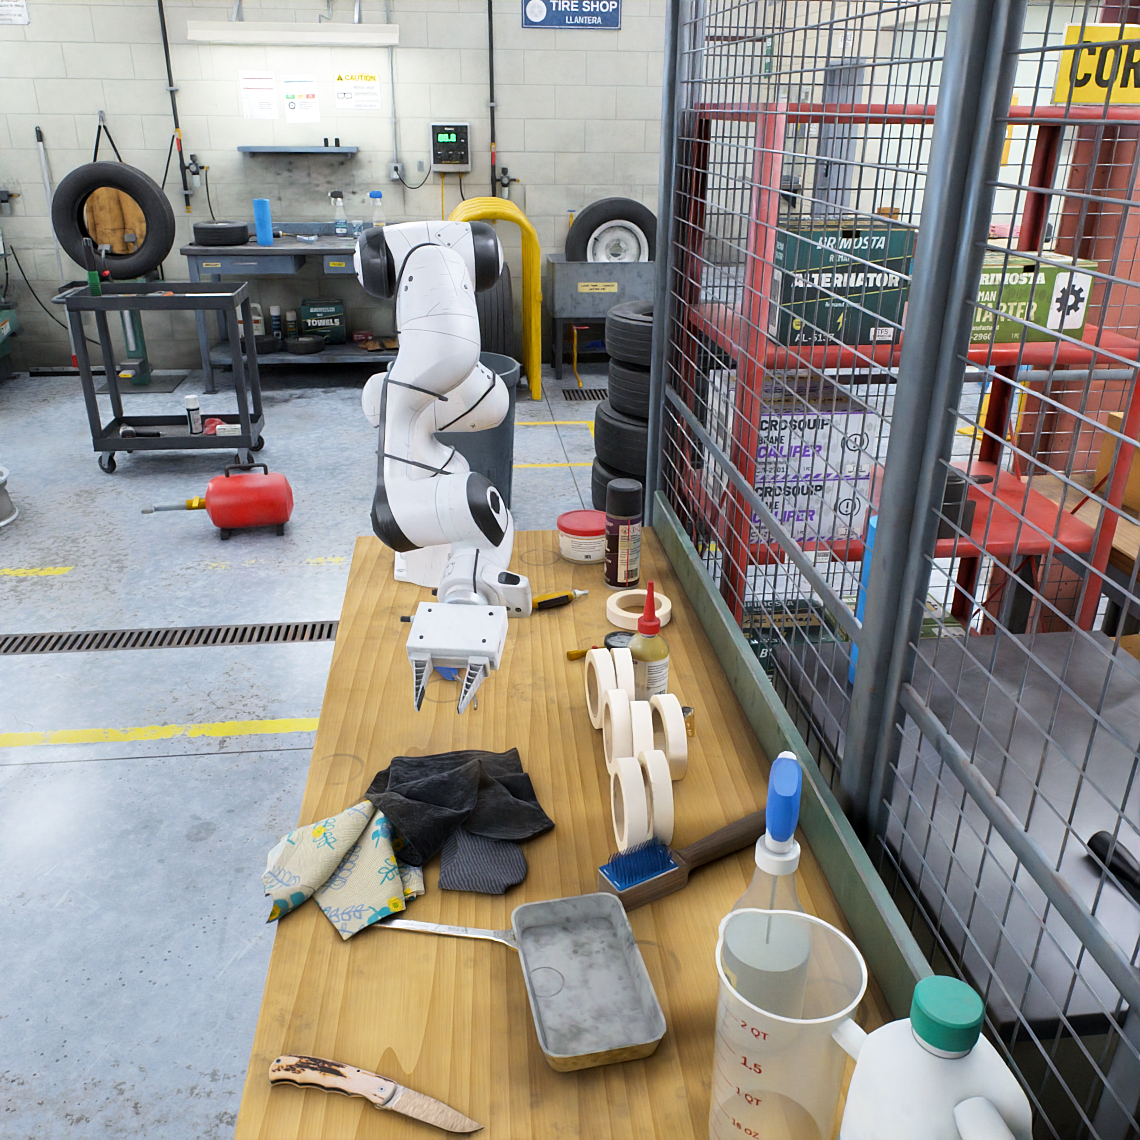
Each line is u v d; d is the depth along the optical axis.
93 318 6.990
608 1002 1.009
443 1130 0.894
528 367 6.881
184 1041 2.055
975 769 0.972
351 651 1.672
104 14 6.274
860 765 1.196
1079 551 2.044
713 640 1.684
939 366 0.994
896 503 1.065
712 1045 0.978
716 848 1.203
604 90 6.762
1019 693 0.890
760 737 1.434
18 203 6.649
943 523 2.015
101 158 6.595
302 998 1.024
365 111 6.655
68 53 6.337
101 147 6.569
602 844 1.242
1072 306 1.893
